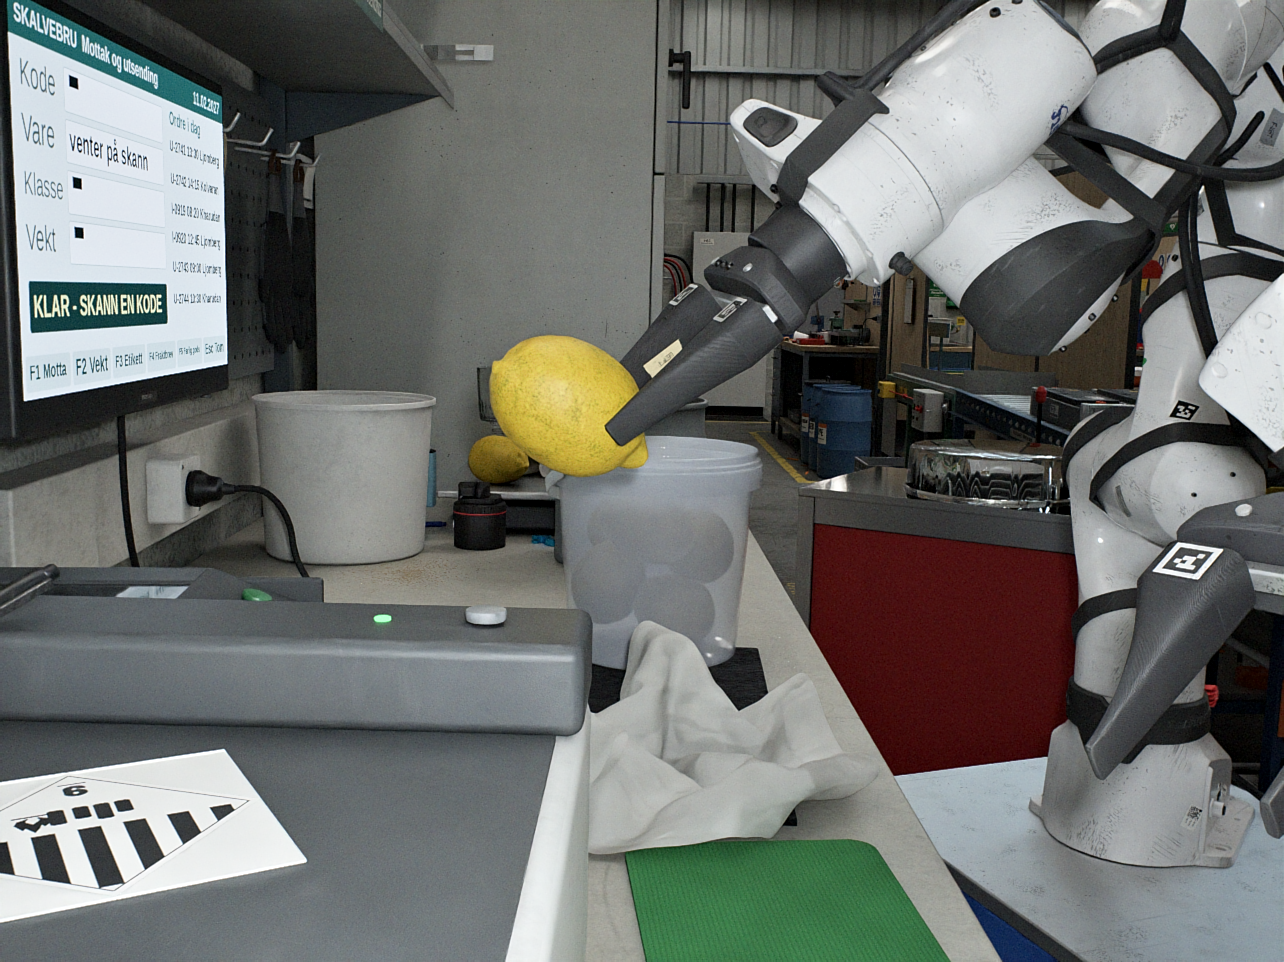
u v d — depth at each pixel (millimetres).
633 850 829
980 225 786
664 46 2273
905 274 730
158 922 332
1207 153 863
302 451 1649
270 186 1805
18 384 943
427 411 1730
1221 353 520
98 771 433
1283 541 467
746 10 13694
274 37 1589
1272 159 1046
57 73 997
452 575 1635
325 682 478
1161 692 453
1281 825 390
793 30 13734
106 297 1102
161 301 1237
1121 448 1101
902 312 9666
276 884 355
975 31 724
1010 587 2596
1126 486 1083
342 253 2309
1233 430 1030
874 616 2755
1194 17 891
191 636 480
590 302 2330
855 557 2763
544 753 460
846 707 1144
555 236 2313
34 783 422
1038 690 2589
